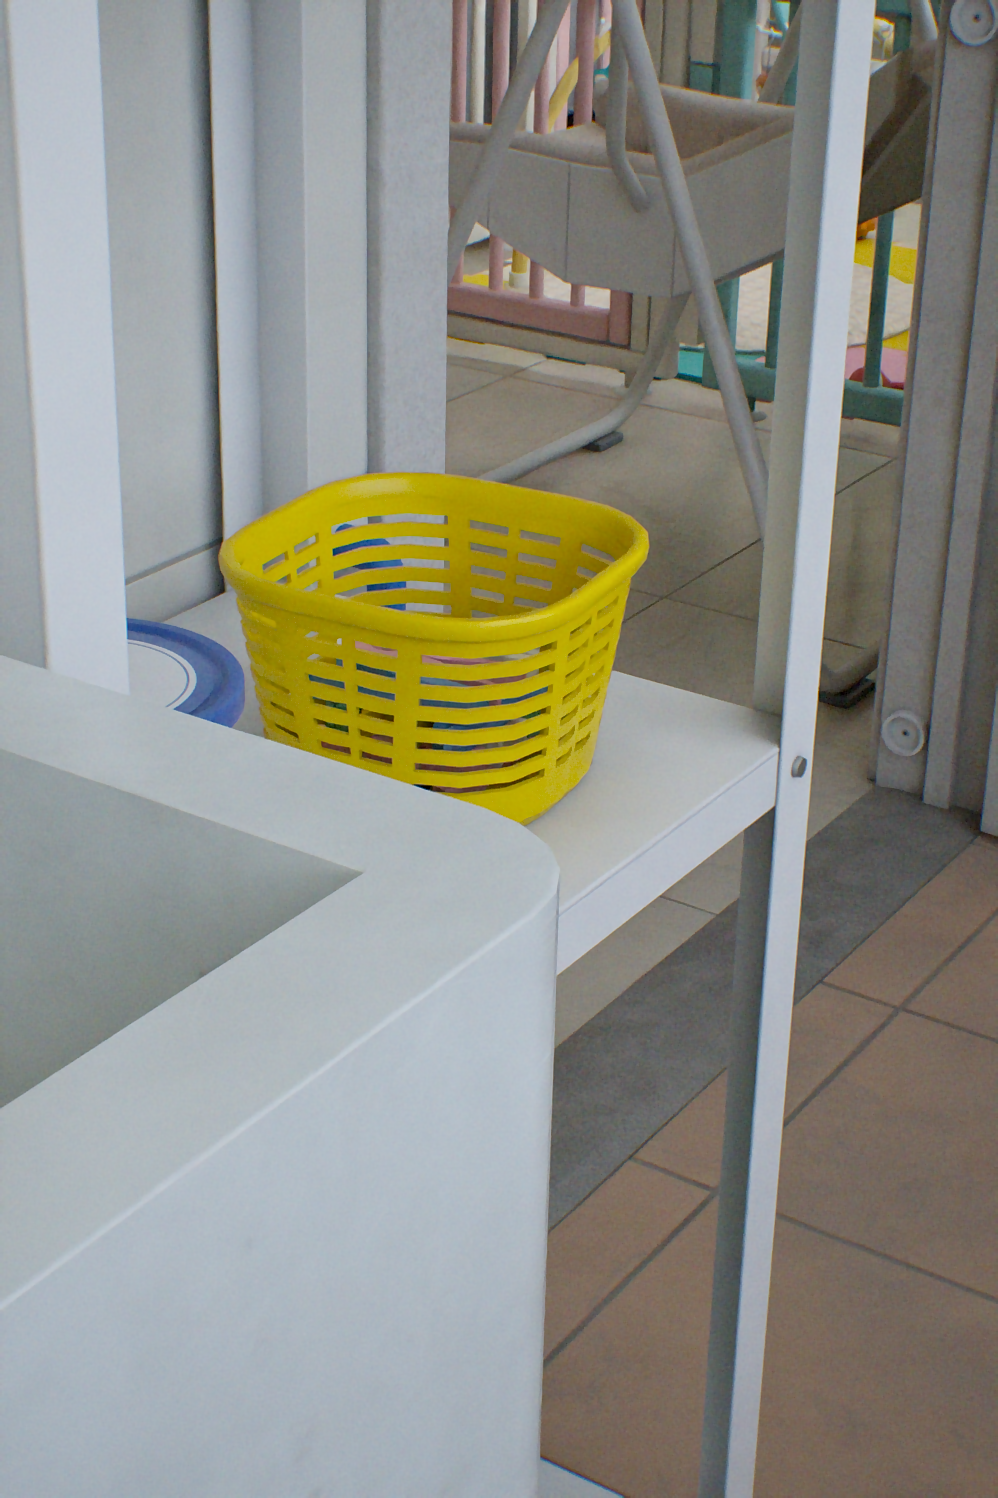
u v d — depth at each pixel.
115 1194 0.370
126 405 1.103
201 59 1.087
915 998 1.978
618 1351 1.576
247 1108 0.392
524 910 0.452
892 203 2.586
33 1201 0.368
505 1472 0.502
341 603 0.905
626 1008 1.949
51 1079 0.398
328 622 0.916
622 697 1.078
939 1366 1.570
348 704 0.931
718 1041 1.906
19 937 0.530
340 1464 0.442
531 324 3.482
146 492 1.130
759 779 1.027
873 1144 1.791
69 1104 0.392
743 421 2.400
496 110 3.398
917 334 2.151
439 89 1.226
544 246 2.633
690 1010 1.946
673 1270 1.653
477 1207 0.462
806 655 1.031
